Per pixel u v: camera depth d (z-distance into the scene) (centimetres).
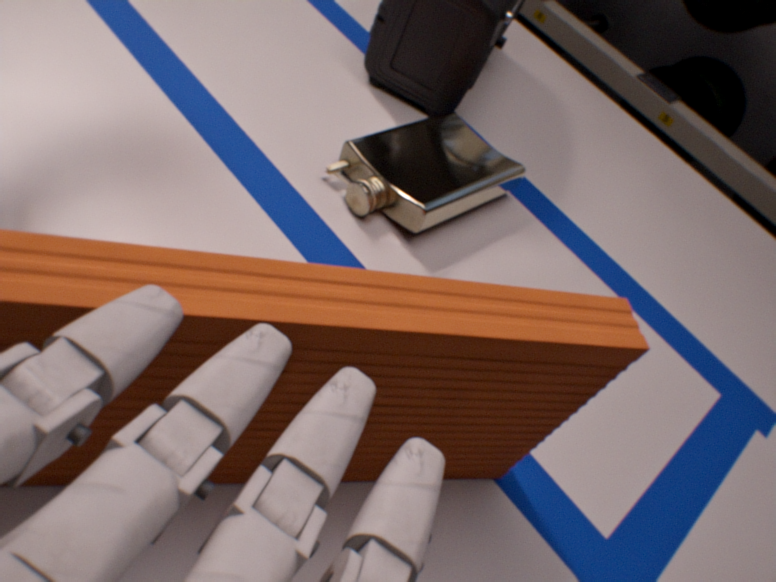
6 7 47.1
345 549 10.7
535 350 25.3
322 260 42.3
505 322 24.8
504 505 35.6
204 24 54.8
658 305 52.6
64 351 9.8
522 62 72.7
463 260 47.4
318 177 47.5
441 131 52.7
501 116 63.1
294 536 10.2
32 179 38.1
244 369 11.8
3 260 18.8
